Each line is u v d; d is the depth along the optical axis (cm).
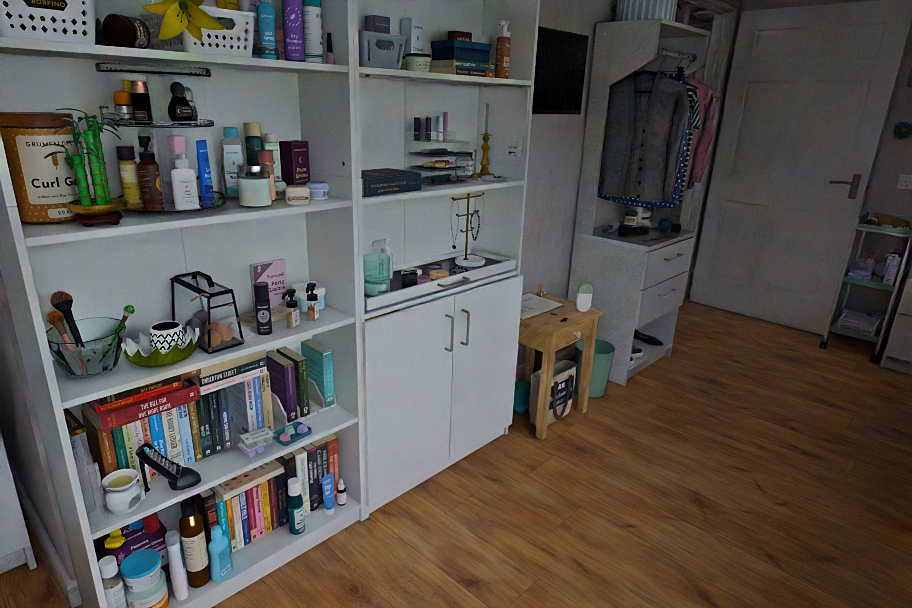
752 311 406.2
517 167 217.2
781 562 186.4
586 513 205.9
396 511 203.8
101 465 143.9
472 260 225.0
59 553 163.8
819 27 343.2
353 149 156.6
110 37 114.4
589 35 269.4
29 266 109.9
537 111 242.0
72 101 128.7
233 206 146.5
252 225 167.7
